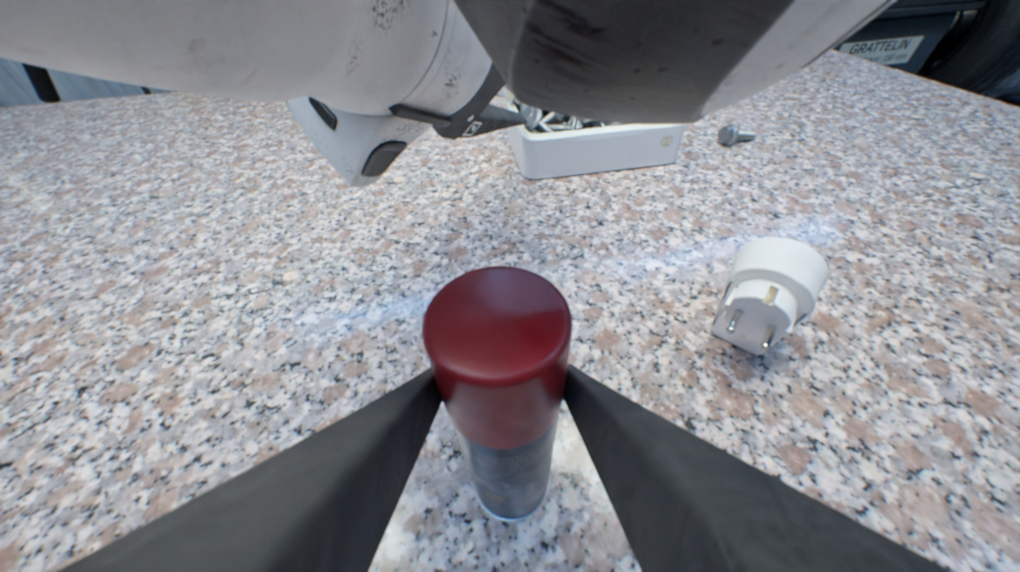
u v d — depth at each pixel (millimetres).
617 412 79
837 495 195
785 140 491
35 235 386
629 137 417
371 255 347
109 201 430
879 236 345
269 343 277
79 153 527
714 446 61
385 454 66
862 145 475
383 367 259
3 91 1304
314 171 468
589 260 333
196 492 205
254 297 312
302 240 366
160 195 437
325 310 299
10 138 574
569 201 402
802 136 498
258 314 298
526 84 62
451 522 191
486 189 425
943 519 186
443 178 446
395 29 121
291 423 232
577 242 352
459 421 112
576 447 217
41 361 271
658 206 390
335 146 194
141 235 380
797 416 226
